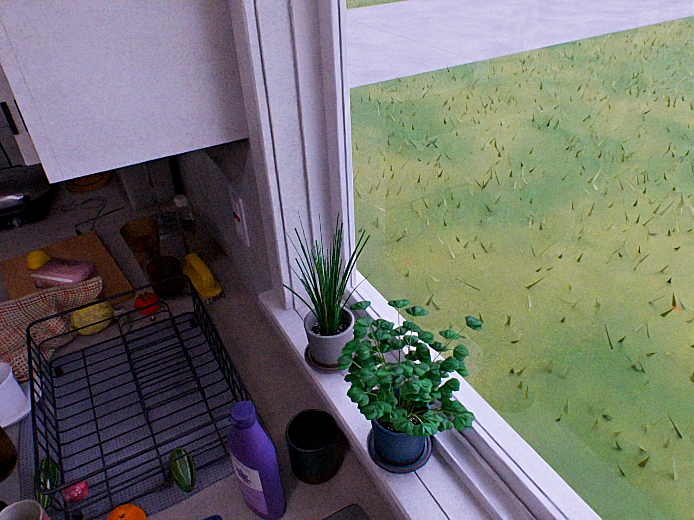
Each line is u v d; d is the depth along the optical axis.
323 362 0.825
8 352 1.111
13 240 1.525
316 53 0.741
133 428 0.935
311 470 0.827
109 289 1.278
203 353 1.082
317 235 0.904
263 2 0.680
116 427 0.967
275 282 0.976
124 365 1.095
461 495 0.667
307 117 0.783
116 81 0.723
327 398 0.806
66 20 0.661
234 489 0.858
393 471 0.678
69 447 0.935
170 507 0.837
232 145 0.980
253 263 1.136
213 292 1.230
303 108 0.773
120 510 0.782
